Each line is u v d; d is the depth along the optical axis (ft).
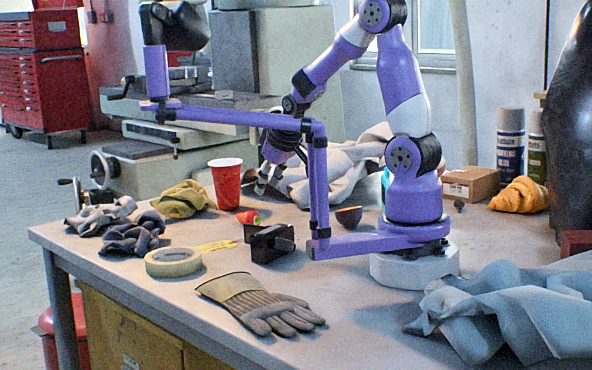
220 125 8.860
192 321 3.754
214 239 4.902
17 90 23.089
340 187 5.459
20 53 22.282
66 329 5.511
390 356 3.188
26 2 26.390
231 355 3.705
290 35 10.239
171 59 22.691
